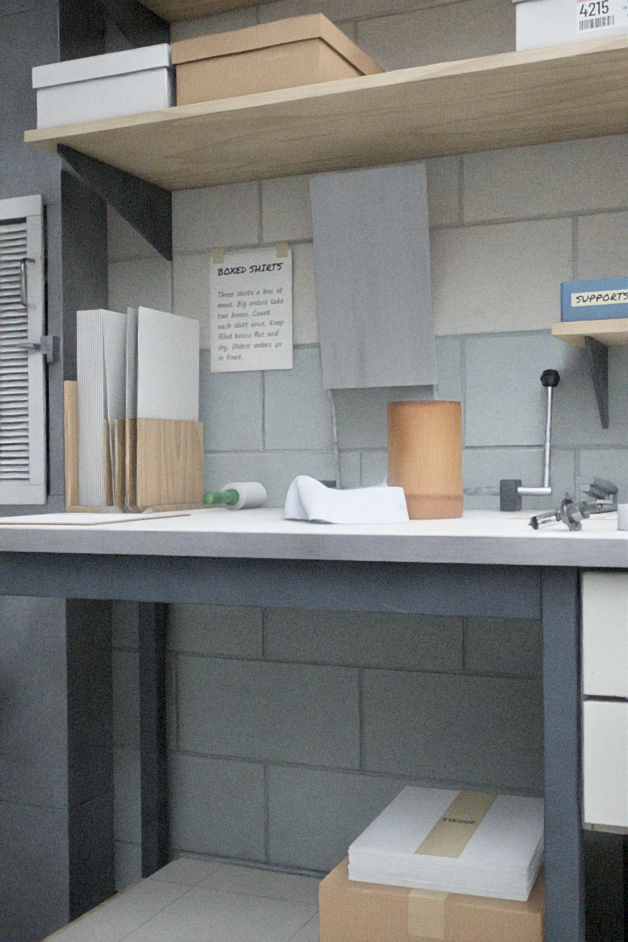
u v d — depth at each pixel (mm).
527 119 1793
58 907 2179
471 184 1991
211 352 2201
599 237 1901
